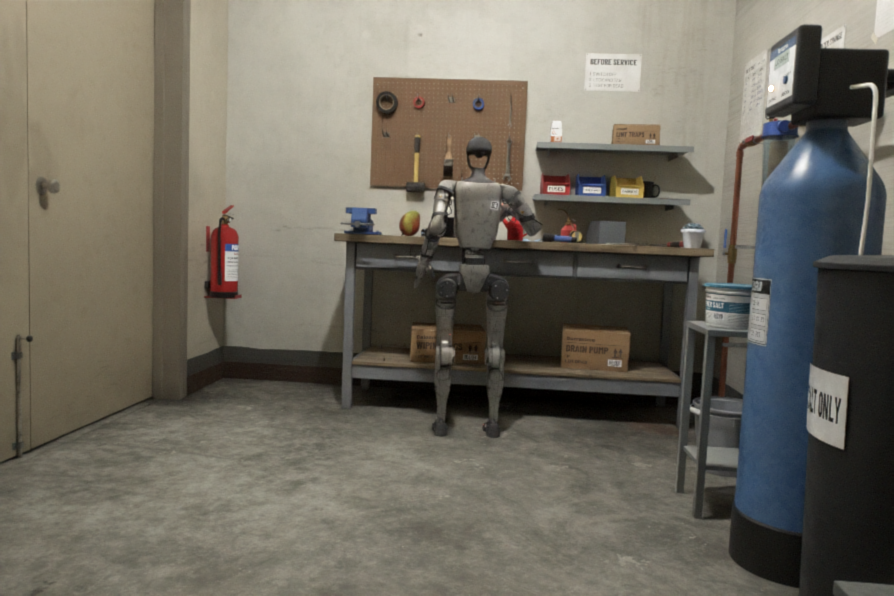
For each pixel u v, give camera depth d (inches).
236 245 148.35
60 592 64.20
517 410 141.80
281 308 158.95
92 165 114.94
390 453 109.89
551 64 149.71
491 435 121.07
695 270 129.18
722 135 148.07
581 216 151.84
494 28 150.05
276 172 156.46
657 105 148.64
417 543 77.76
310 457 106.23
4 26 93.59
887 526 49.47
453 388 157.19
